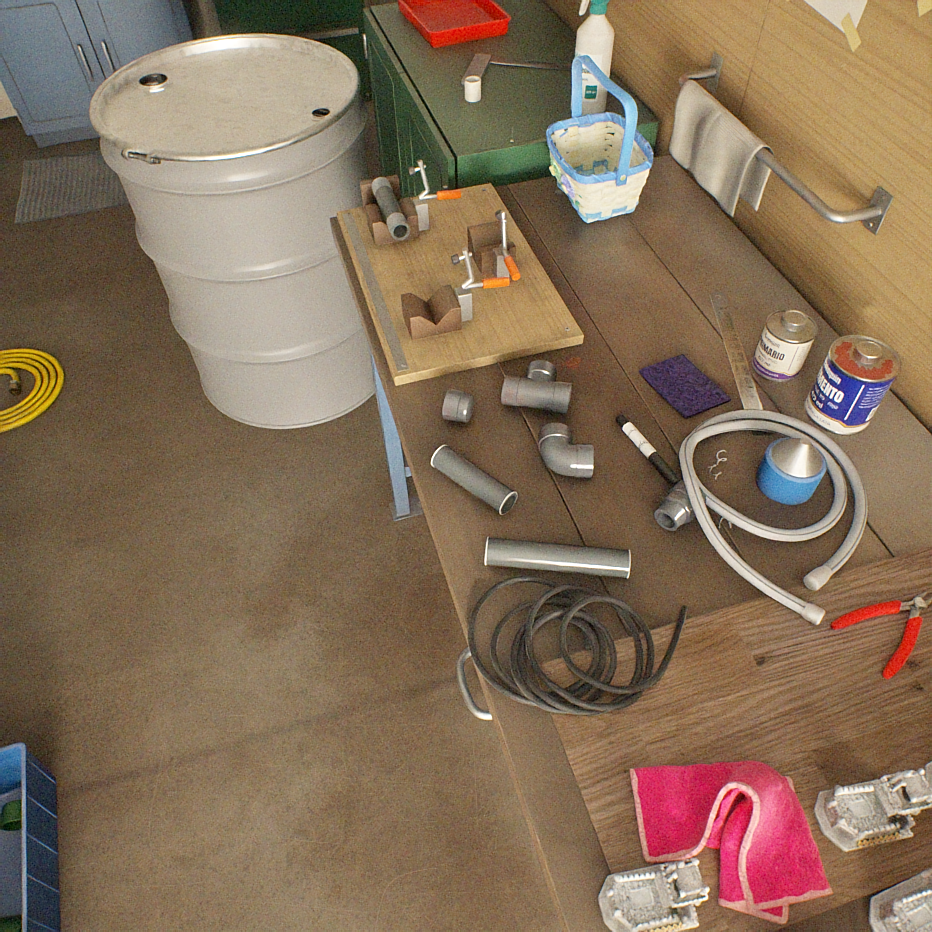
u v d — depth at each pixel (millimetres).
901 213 1009
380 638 1815
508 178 1524
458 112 1568
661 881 654
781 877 683
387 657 1784
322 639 1817
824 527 926
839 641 841
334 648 1801
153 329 2557
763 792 683
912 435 1035
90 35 3060
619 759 764
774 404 1079
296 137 1627
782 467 933
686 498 922
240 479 2136
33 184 3157
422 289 1231
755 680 814
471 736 1662
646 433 1047
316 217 1796
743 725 784
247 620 1853
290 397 2163
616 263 1295
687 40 1386
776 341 1060
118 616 1867
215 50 1977
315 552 1975
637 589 892
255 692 1736
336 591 1900
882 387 970
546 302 1204
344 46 3327
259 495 2098
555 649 845
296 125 1710
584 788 747
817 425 1048
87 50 3096
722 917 675
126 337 2534
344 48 3333
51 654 1806
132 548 1995
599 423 1061
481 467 1014
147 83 1836
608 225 1367
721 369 1124
